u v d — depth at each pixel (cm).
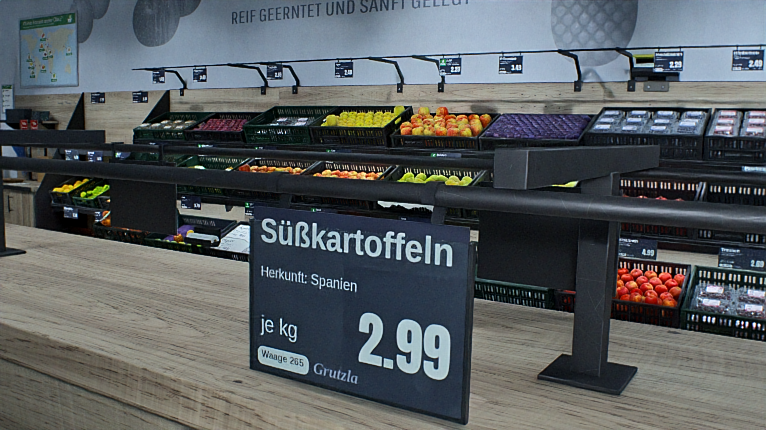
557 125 401.0
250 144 508.4
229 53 570.5
